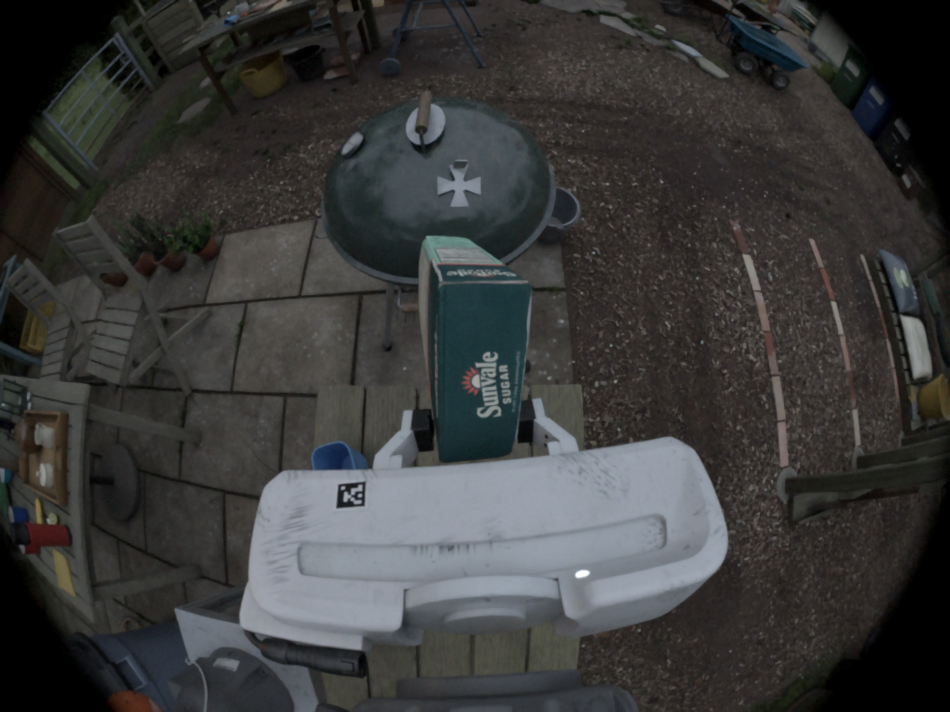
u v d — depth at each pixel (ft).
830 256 5.138
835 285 4.968
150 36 6.779
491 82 6.581
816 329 4.706
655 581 0.312
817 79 8.044
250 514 4.353
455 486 0.485
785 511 3.919
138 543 4.160
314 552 0.419
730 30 6.522
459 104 2.446
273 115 6.815
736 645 3.375
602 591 0.314
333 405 2.073
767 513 3.957
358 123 6.410
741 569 3.785
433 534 0.429
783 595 3.516
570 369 4.753
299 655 0.326
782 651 3.145
